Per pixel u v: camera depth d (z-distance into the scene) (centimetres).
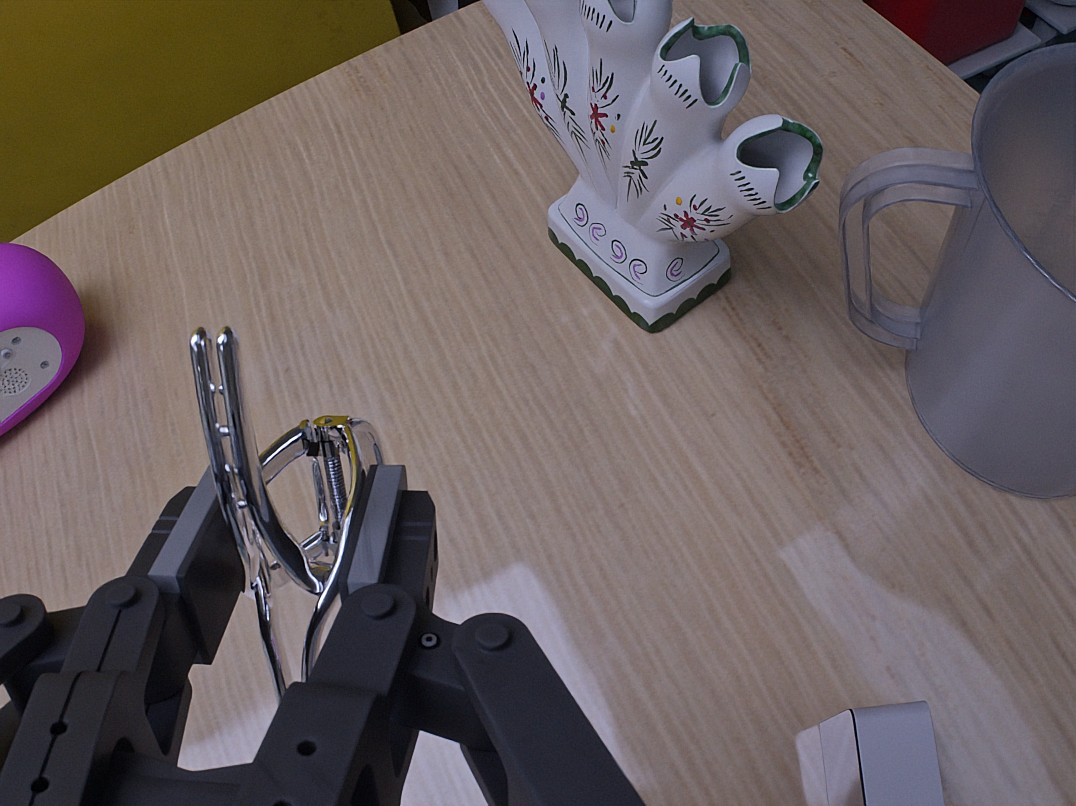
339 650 11.6
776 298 44.0
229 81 71.7
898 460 38.9
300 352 46.4
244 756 36.1
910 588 35.9
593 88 34.5
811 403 40.9
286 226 51.2
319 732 9.7
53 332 43.5
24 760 8.9
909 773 26.8
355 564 13.4
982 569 35.8
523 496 40.6
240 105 74.3
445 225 49.4
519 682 11.2
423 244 48.9
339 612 12.3
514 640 11.9
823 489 38.7
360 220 50.5
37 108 63.5
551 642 37.0
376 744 10.5
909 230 45.1
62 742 9.2
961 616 35.0
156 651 12.4
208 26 66.3
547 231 48.2
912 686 33.9
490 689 11.0
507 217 49.1
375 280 48.1
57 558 42.2
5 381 43.3
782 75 52.1
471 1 87.7
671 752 34.1
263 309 48.2
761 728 34.0
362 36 75.1
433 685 11.9
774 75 52.2
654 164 34.4
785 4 55.6
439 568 39.4
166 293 50.0
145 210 53.9
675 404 41.8
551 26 34.5
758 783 33.0
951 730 32.8
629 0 32.9
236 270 50.0
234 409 12.0
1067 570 35.1
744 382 41.9
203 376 11.8
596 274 44.8
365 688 11.0
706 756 33.8
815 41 53.3
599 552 38.7
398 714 12.6
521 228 48.5
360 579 13.1
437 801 34.3
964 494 37.6
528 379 43.6
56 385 46.3
